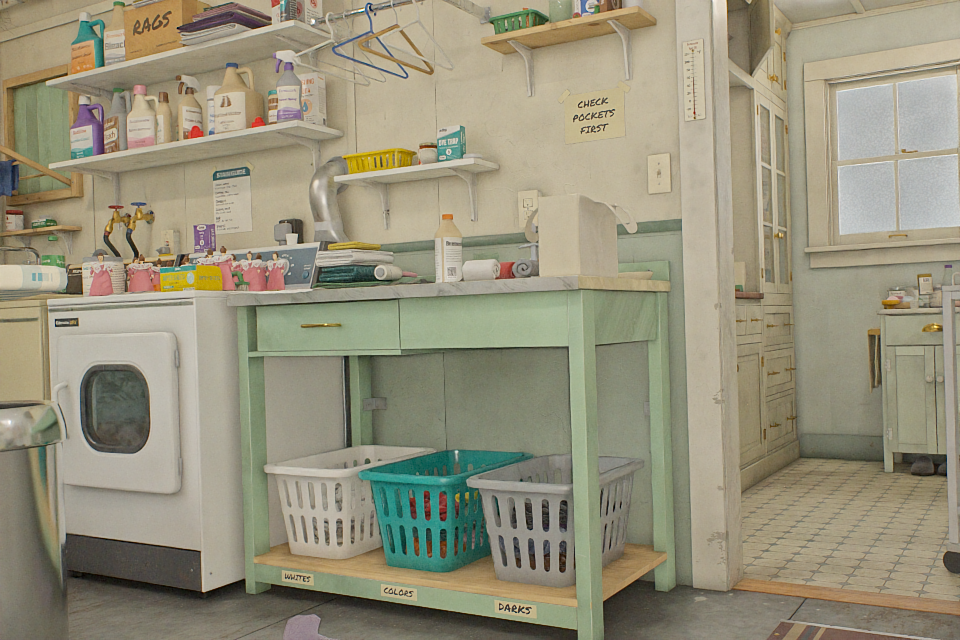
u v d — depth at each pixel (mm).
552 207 2350
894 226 5055
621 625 2469
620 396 2915
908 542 3258
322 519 2794
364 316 2631
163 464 2819
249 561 2869
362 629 2502
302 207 3545
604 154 2926
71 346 3025
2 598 2083
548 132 3022
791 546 3252
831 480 4509
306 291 2670
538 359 3056
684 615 2536
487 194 3140
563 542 2482
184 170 3860
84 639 2489
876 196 5098
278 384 3078
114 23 3826
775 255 4953
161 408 2819
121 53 3793
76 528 3082
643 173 2863
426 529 2686
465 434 3201
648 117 2852
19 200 4348
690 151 2768
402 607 2686
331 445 3297
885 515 3700
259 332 2830
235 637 2468
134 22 3662
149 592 2922
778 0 4831
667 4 2816
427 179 3259
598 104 2931
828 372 5190
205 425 2808
